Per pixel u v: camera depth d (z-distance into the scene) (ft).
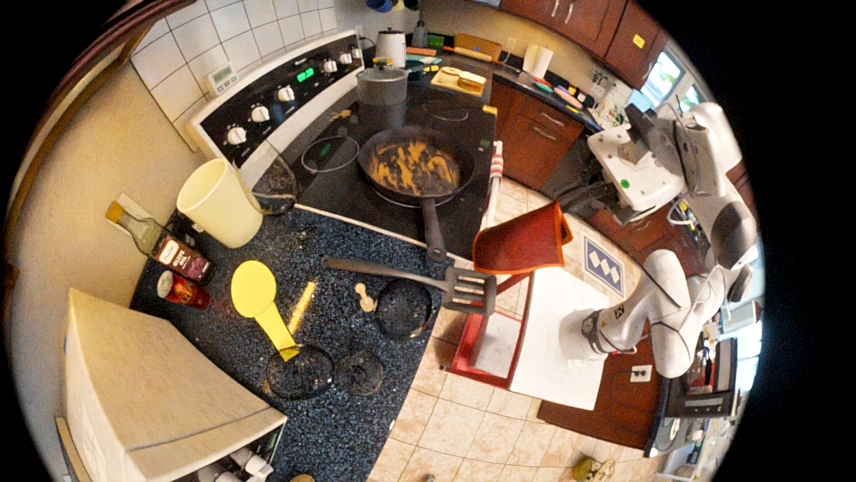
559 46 1.769
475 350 3.179
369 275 1.314
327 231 1.415
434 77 2.192
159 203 1.028
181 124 0.860
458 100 1.992
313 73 1.456
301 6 0.836
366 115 1.853
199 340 1.203
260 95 1.151
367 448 1.011
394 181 1.511
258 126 1.318
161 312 1.269
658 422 0.724
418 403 3.727
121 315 0.665
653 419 0.844
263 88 1.130
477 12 1.990
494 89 2.950
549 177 4.246
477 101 2.010
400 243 1.373
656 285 0.592
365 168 1.470
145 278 1.055
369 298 1.184
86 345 0.268
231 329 1.227
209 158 1.179
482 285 1.233
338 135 1.746
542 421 3.400
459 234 1.383
